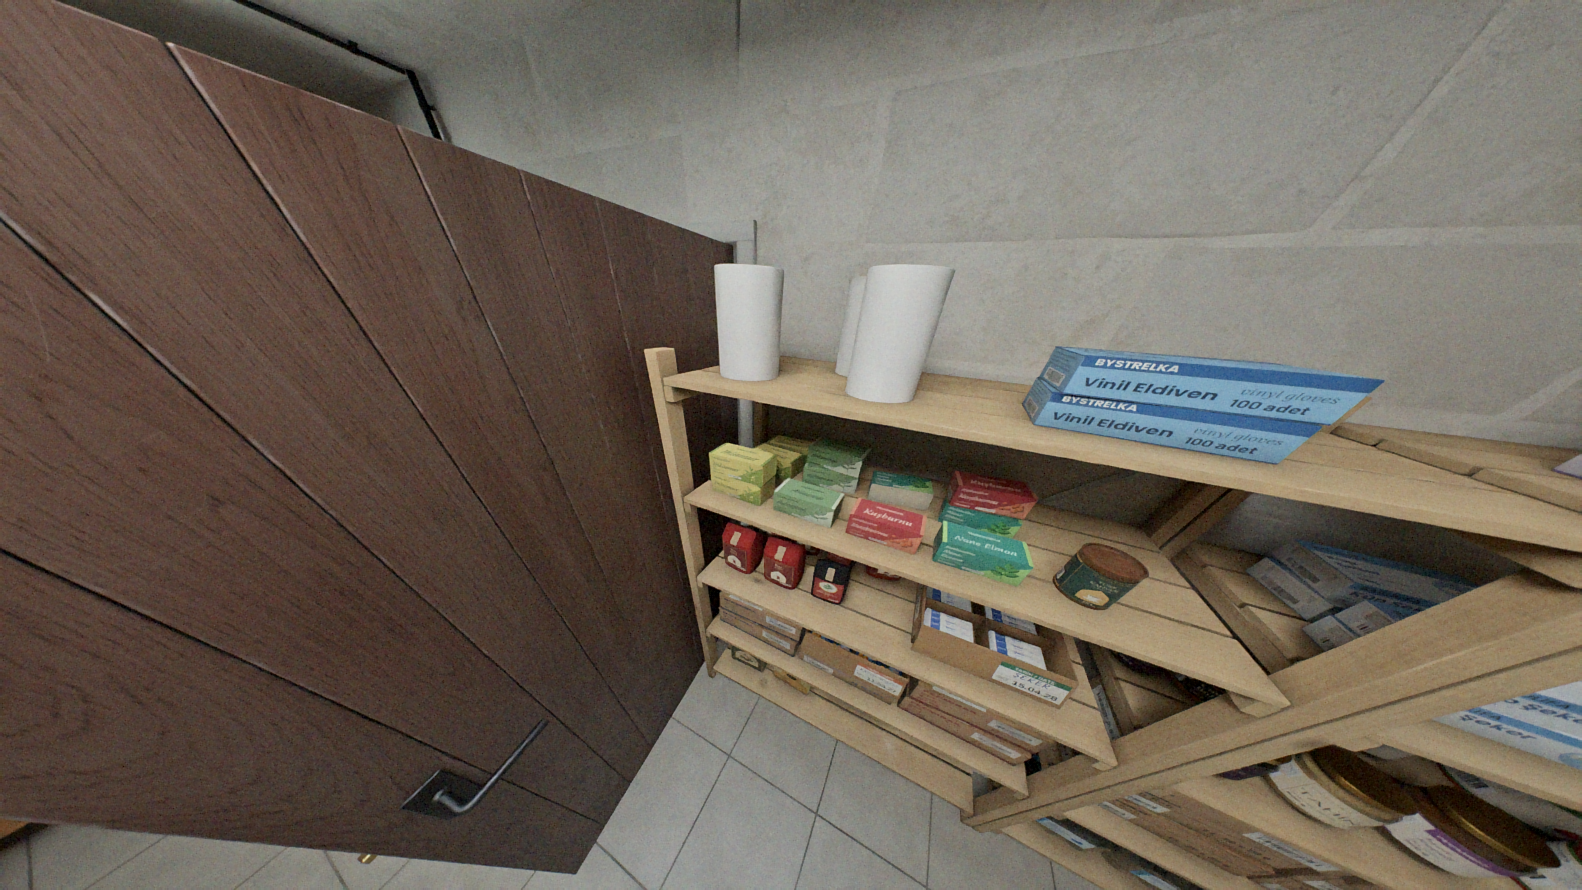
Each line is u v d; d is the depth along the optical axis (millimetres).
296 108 228
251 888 819
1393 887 452
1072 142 480
